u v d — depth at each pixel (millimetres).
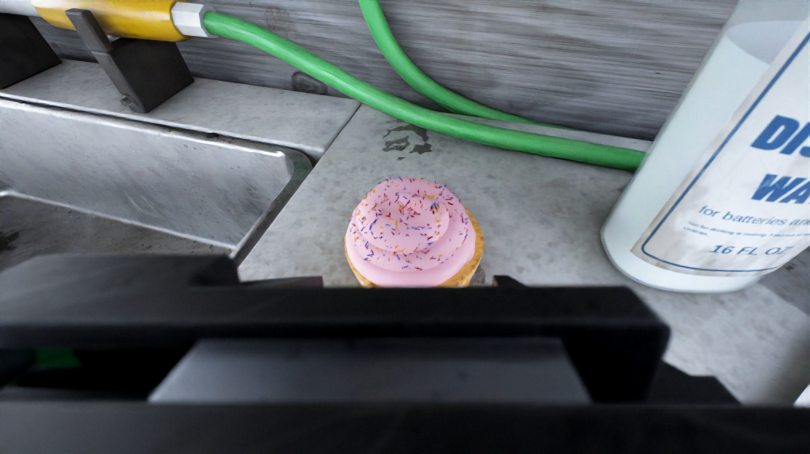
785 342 153
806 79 94
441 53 272
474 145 252
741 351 150
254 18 294
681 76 239
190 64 348
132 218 394
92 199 386
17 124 315
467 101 279
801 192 115
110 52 249
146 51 272
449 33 260
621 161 224
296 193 219
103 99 300
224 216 334
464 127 242
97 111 289
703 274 153
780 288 171
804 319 160
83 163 333
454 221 136
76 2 241
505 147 243
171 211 356
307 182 226
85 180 358
